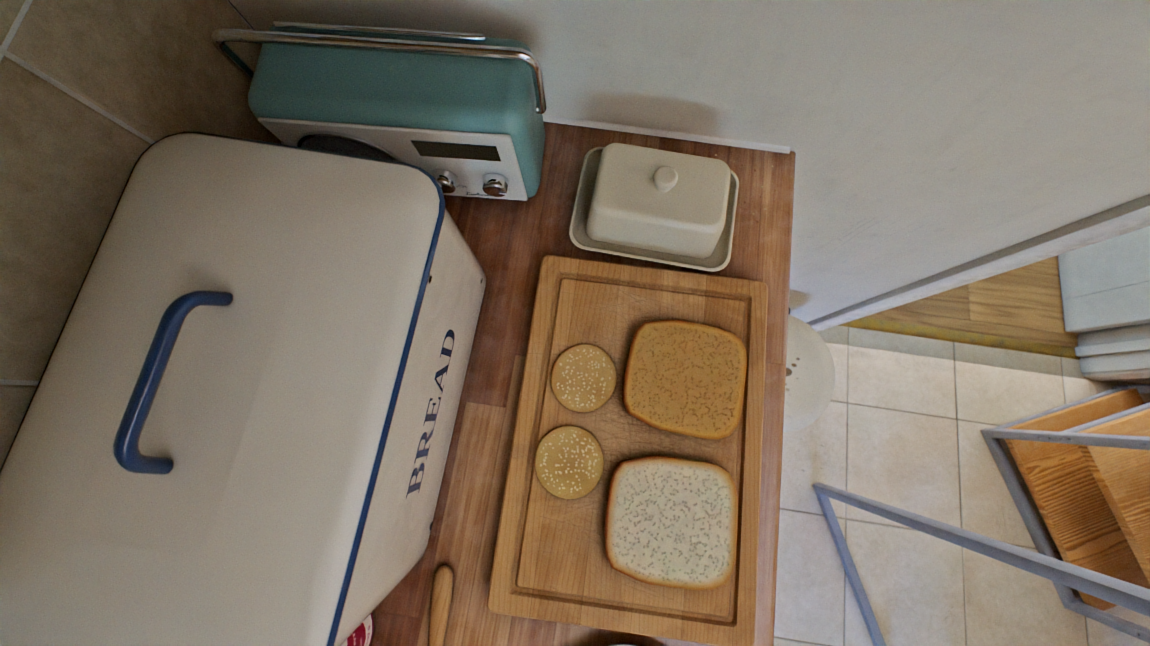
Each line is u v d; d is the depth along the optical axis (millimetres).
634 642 397
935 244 683
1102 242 1311
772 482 428
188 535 238
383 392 268
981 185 522
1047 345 1372
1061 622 1203
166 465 242
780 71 402
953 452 1303
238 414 252
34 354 310
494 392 446
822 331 1383
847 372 1357
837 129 465
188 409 253
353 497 254
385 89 358
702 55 398
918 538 1250
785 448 1304
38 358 312
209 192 285
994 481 1285
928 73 381
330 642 240
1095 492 1218
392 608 403
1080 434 1057
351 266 275
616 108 485
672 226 421
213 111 417
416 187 295
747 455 414
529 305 467
